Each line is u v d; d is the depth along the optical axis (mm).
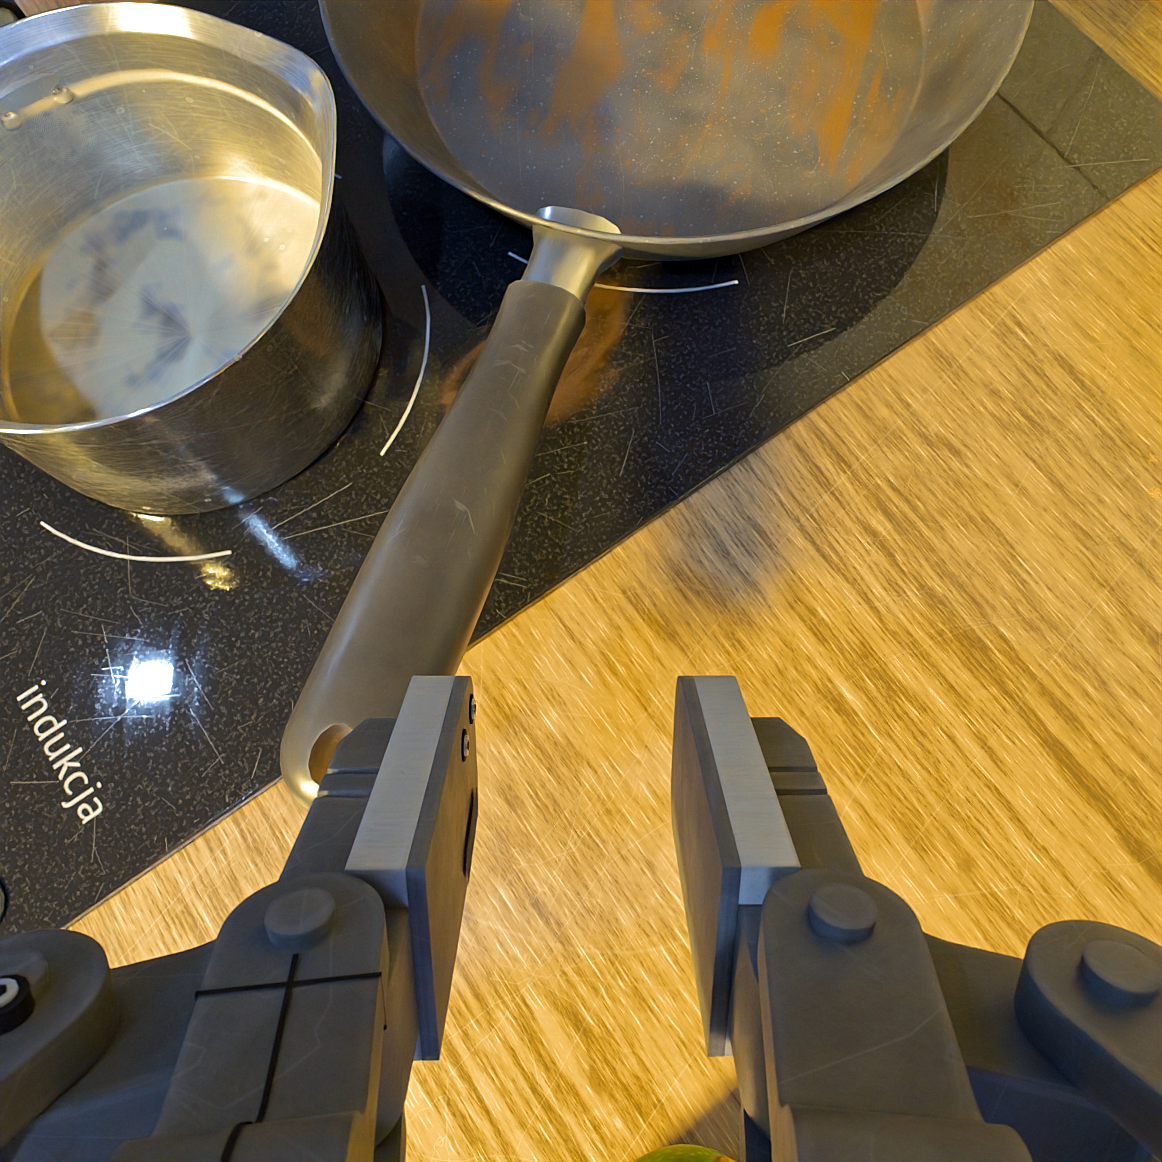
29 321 312
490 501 227
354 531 293
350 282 274
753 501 298
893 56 333
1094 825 267
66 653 284
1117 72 335
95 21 267
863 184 310
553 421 302
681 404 302
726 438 298
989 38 301
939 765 273
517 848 270
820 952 66
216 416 249
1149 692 277
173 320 310
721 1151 246
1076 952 66
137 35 270
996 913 261
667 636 286
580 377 305
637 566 293
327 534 293
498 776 275
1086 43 339
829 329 309
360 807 89
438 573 214
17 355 308
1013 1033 66
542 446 299
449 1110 251
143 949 264
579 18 342
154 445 249
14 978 60
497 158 325
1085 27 347
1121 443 300
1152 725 274
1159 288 315
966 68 306
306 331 255
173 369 305
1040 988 63
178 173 323
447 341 311
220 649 283
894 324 308
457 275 318
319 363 268
